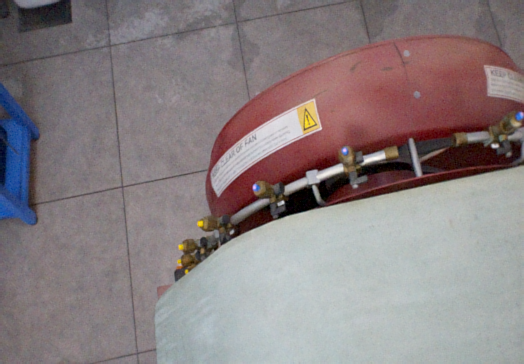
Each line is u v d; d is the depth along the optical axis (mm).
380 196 1029
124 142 2467
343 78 1151
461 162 1812
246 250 1017
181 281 1235
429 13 2659
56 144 2464
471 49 1205
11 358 2206
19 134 2315
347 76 1151
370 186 1394
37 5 2633
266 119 1214
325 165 1186
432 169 1768
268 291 970
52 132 2480
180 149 2459
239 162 1268
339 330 922
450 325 920
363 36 2623
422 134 1153
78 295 2277
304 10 2662
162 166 2436
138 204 2387
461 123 1165
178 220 2367
